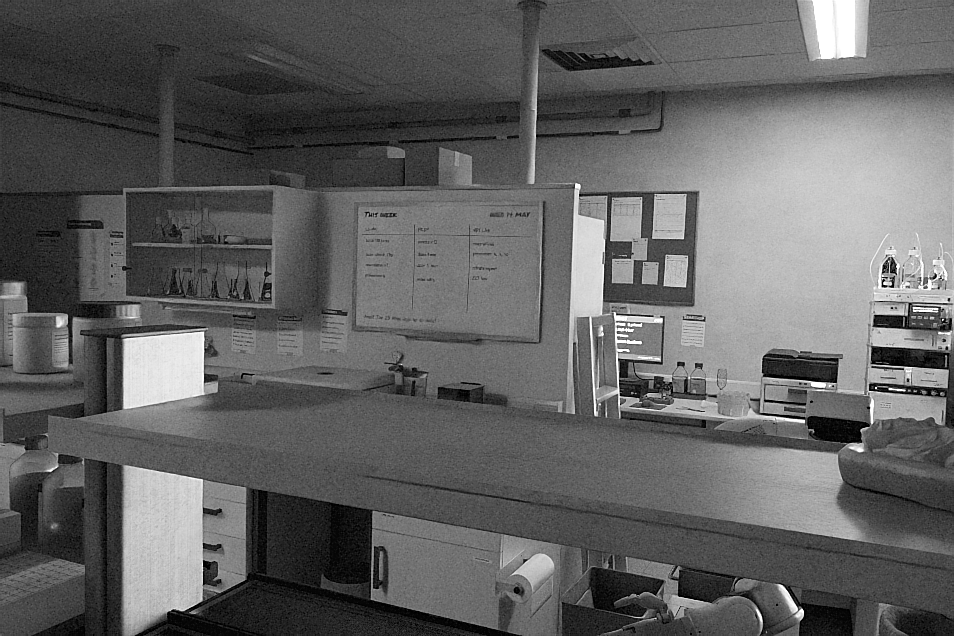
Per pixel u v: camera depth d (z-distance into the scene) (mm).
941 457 625
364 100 5956
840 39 3921
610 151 5550
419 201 3636
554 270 3398
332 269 3874
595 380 3847
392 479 658
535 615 3201
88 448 808
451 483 635
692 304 5348
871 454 653
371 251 3762
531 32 3625
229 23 4094
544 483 656
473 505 628
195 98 6063
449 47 4426
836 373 4517
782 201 5099
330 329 3895
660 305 5458
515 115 5832
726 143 5224
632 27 3950
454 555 2909
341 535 3870
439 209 3600
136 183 5814
